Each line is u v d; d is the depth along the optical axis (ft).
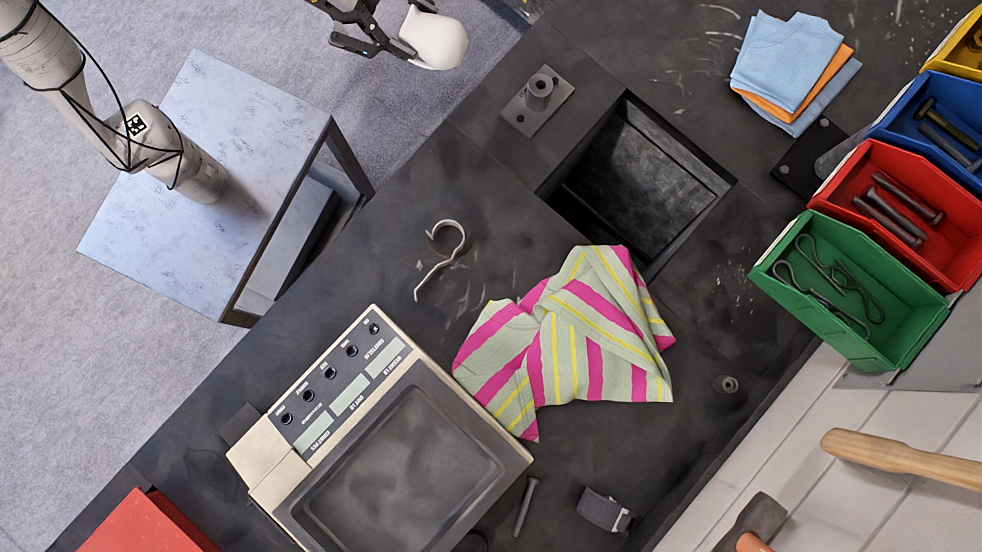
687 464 3.976
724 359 4.054
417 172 4.187
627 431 3.998
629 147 4.673
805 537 2.531
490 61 7.385
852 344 2.860
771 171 4.176
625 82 4.268
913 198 3.066
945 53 3.093
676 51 4.296
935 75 3.068
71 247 7.100
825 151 4.192
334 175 6.711
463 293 4.094
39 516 6.759
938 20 4.332
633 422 4.004
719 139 4.225
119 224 4.779
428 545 3.496
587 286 3.980
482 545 3.912
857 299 3.053
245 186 4.818
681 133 4.234
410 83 7.348
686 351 4.059
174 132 3.926
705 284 4.110
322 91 7.331
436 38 2.995
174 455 3.965
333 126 5.031
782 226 4.158
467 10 7.457
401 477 3.585
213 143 4.857
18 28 3.135
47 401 6.900
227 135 4.865
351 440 3.453
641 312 3.939
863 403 2.900
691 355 4.056
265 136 4.865
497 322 4.043
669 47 4.299
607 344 3.962
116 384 6.926
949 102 3.133
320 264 4.111
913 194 3.120
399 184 4.177
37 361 6.950
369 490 3.575
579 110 4.243
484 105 4.244
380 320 3.877
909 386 2.680
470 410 3.637
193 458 3.963
